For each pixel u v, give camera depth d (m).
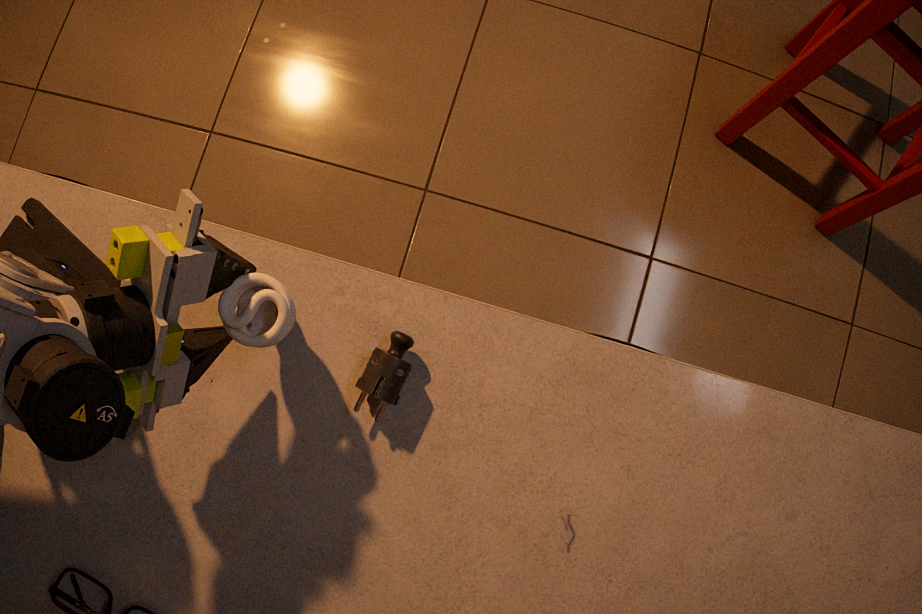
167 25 1.556
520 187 1.533
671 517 0.657
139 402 0.543
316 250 1.520
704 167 1.540
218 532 0.653
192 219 0.500
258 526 0.653
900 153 1.549
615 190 1.535
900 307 1.522
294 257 0.672
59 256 0.660
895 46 0.948
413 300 0.670
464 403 0.664
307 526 0.654
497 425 0.662
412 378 0.665
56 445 0.394
